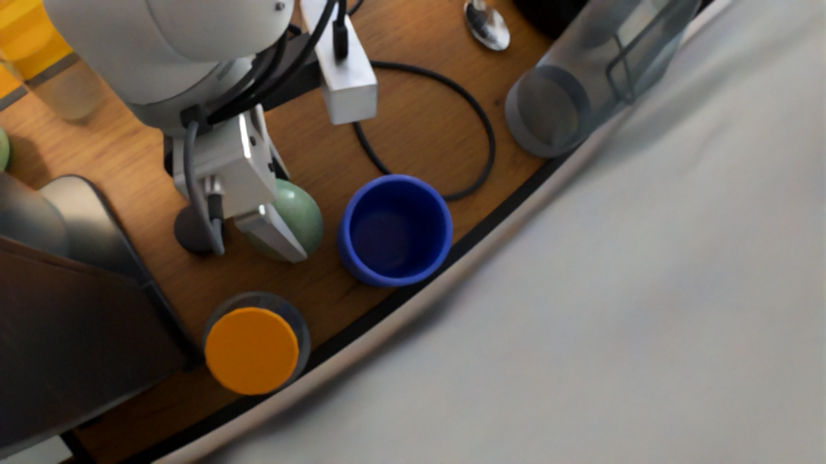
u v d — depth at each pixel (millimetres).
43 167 460
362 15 514
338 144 467
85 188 431
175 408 385
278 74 299
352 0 520
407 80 489
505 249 415
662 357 95
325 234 439
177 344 377
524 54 499
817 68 154
